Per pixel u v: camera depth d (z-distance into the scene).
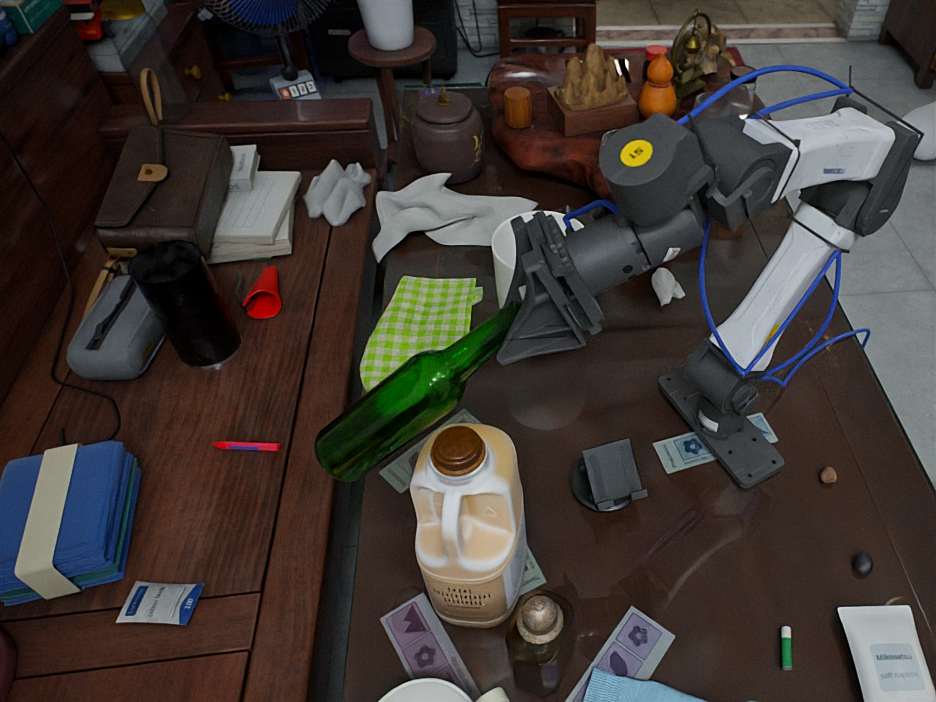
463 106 1.248
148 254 1.123
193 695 0.870
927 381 1.788
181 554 0.989
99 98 1.480
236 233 1.355
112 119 1.496
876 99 2.756
